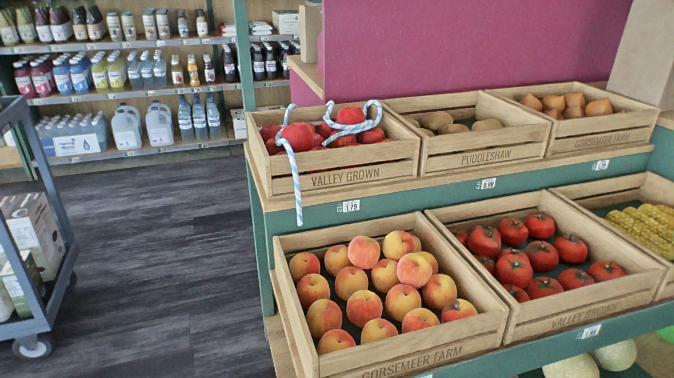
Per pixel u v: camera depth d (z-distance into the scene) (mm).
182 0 2807
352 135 1074
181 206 2394
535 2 1338
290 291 783
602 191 1205
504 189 1116
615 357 1243
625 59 1282
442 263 937
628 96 1291
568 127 1105
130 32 2526
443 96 1297
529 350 799
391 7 1204
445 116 1248
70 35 2565
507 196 1103
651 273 840
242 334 1584
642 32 1222
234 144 2981
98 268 1915
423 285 860
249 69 1100
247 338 1568
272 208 924
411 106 1279
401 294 822
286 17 2759
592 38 1471
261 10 2984
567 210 1058
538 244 983
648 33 1206
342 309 871
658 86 1202
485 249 950
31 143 1515
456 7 1264
